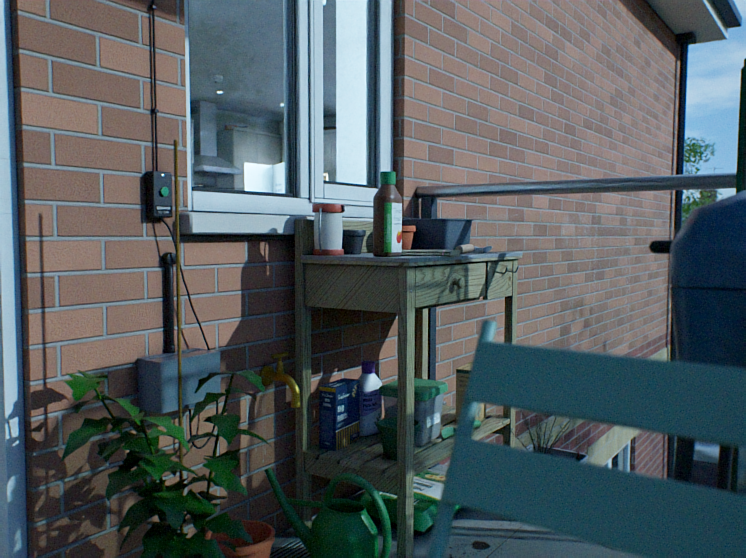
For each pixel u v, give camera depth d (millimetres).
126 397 1635
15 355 1440
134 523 1379
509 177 3418
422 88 2696
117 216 1595
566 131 4068
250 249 1953
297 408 2063
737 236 812
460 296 2078
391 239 1879
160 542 1335
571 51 4080
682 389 551
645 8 5426
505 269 2350
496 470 610
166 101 1696
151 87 1659
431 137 2769
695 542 506
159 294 1701
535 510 578
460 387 2353
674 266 857
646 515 530
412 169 2659
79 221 1518
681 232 861
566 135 4071
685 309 848
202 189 1880
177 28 1715
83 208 1524
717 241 822
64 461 1512
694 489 520
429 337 2679
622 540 533
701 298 834
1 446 1442
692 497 518
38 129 1435
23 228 1426
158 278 1696
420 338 2625
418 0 2645
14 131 1420
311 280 2017
